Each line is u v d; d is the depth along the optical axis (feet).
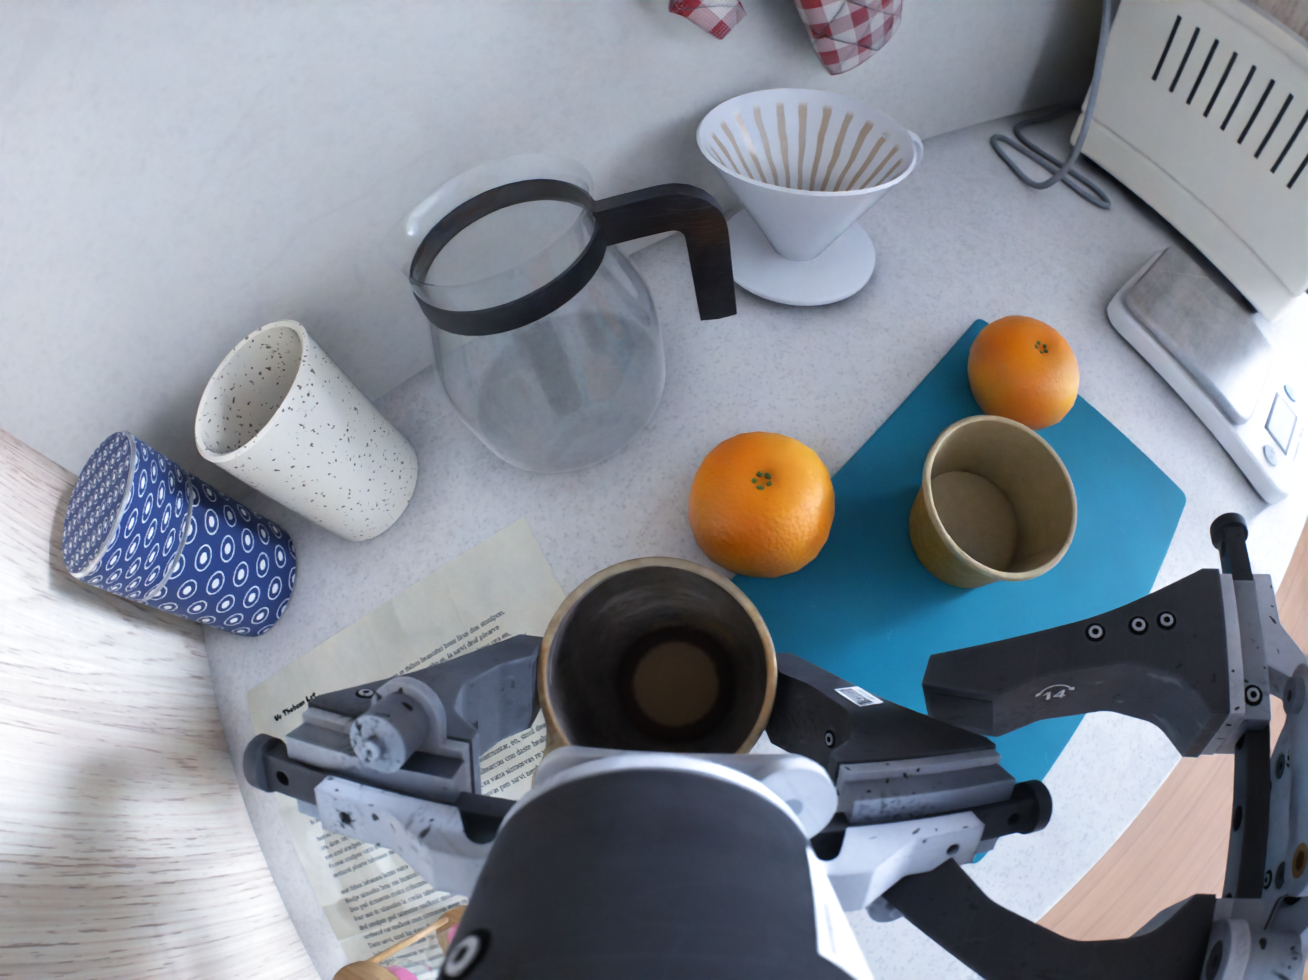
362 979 0.327
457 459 0.910
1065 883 0.522
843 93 1.000
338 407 0.668
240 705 0.725
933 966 0.500
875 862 0.246
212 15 0.317
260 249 0.610
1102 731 0.617
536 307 0.601
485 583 0.807
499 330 0.609
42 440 0.481
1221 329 0.817
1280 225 0.710
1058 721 0.634
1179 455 0.797
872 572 0.766
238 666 0.759
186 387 0.667
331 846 0.619
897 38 0.917
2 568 0.342
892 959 0.516
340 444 0.681
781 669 0.529
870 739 0.366
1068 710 0.359
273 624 0.786
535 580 0.804
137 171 0.386
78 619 0.474
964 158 1.216
